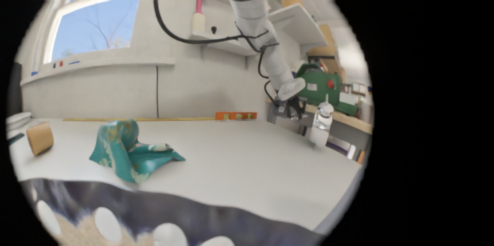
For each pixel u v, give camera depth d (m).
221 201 0.125
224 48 0.486
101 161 0.165
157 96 0.484
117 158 0.138
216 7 0.451
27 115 0.199
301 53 0.669
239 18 0.179
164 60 0.419
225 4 0.455
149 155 0.217
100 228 0.062
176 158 0.212
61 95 0.357
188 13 0.433
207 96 0.551
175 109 0.527
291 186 0.126
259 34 0.210
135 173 0.161
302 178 0.135
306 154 0.210
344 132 0.189
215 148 0.270
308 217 0.059
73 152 0.173
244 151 0.255
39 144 0.110
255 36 0.200
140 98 0.478
